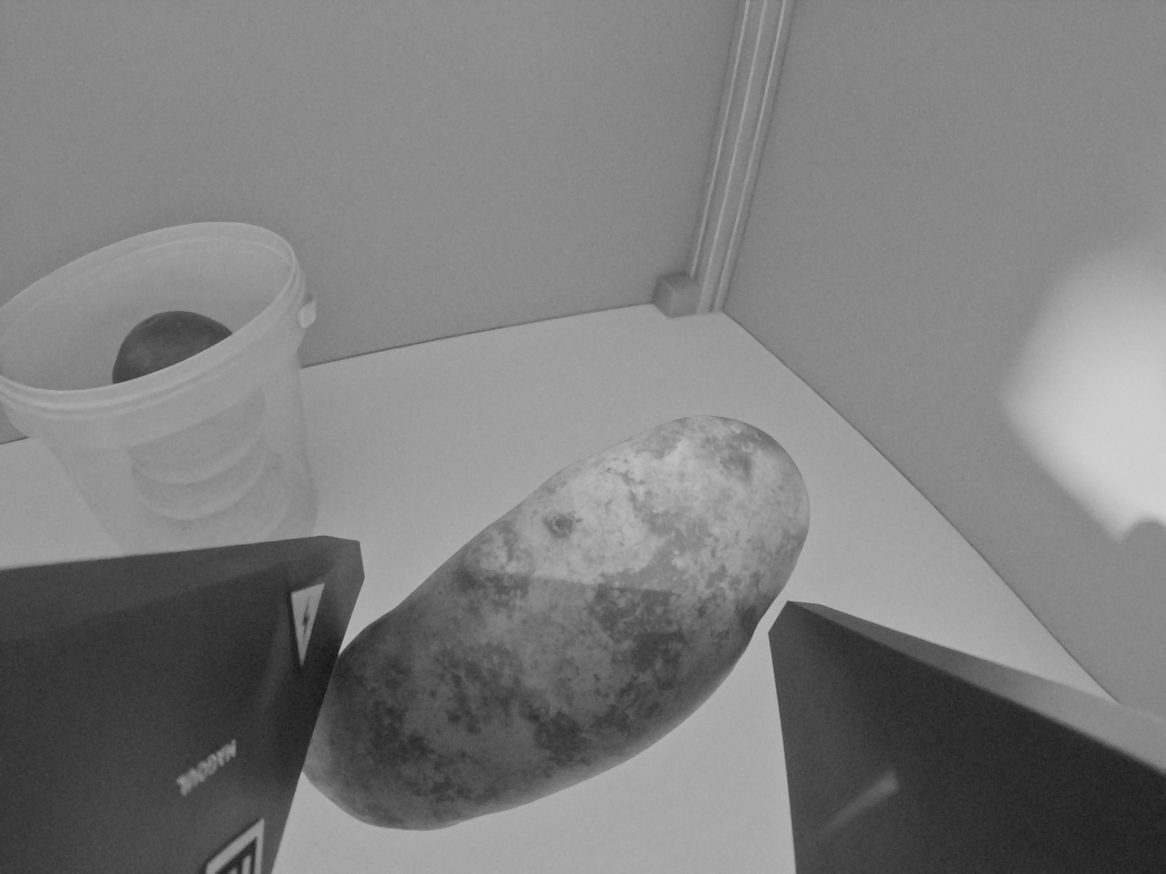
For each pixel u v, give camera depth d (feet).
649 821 1.030
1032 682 0.174
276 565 0.225
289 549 0.267
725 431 0.340
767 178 2.050
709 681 0.305
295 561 0.244
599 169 1.951
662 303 2.370
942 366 1.623
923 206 1.532
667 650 0.293
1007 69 1.172
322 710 0.296
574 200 1.988
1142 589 1.160
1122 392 1.136
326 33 1.300
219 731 0.176
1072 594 1.332
